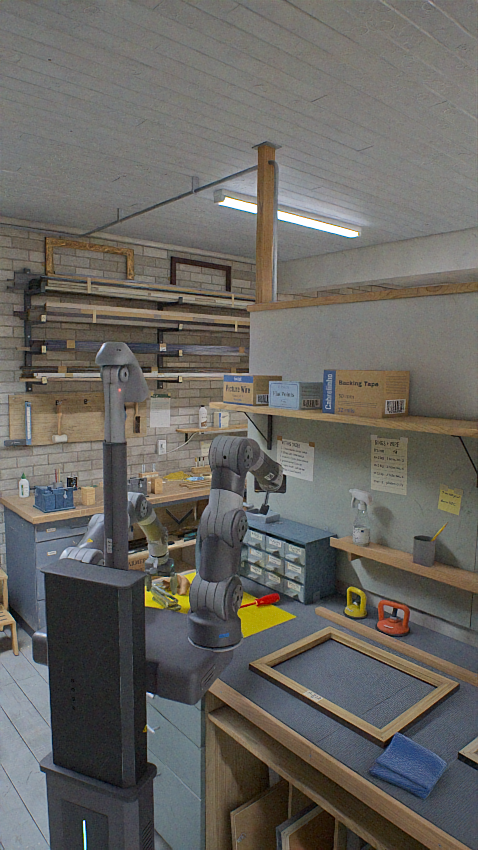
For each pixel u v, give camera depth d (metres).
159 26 1.537
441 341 1.793
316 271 4.832
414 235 4.018
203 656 1.202
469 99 1.927
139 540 4.142
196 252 4.627
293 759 1.472
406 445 1.895
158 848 1.993
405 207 3.308
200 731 1.670
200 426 4.755
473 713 1.403
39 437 3.926
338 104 1.999
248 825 1.690
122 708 1.107
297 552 2.077
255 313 2.468
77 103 2.015
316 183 2.905
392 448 1.939
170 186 2.998
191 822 1.744
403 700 1.463
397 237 4.087
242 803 1.812
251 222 3.750
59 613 1.140
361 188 2.977
